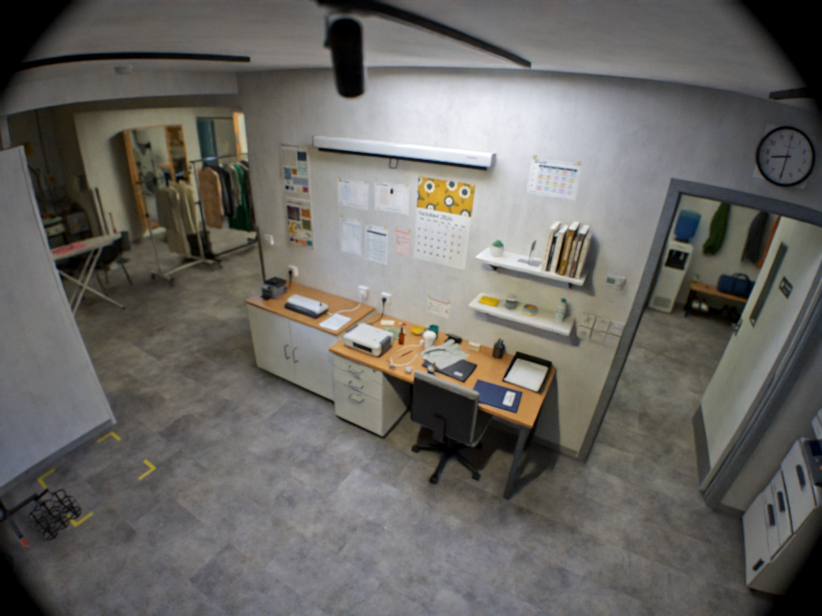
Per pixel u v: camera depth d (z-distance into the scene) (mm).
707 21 638
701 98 1802
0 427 2334
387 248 3141
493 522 2569
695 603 2052
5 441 2379
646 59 1264
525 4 755
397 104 2616
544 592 2166
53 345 2572
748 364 2575
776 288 2409
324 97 2859
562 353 2774
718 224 4788
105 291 4941
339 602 2090
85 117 5565
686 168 1970
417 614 2053
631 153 2076
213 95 3380
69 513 2379
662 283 5212
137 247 6767
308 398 3559
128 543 2265
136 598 1983
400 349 2955
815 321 1895
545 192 2393
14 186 2095
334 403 3516
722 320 5241
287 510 2581
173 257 6385
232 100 3297
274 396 3562
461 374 2688
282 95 3029
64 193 5653
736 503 2538
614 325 2484
